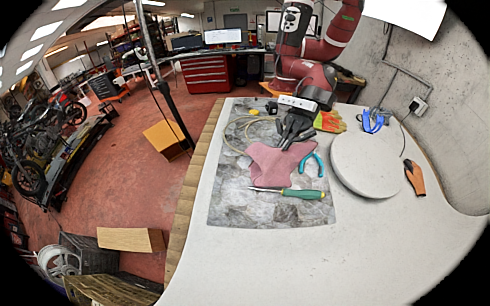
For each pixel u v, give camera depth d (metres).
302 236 0.254
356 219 0.263
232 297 0.103
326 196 0.327
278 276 0.159
